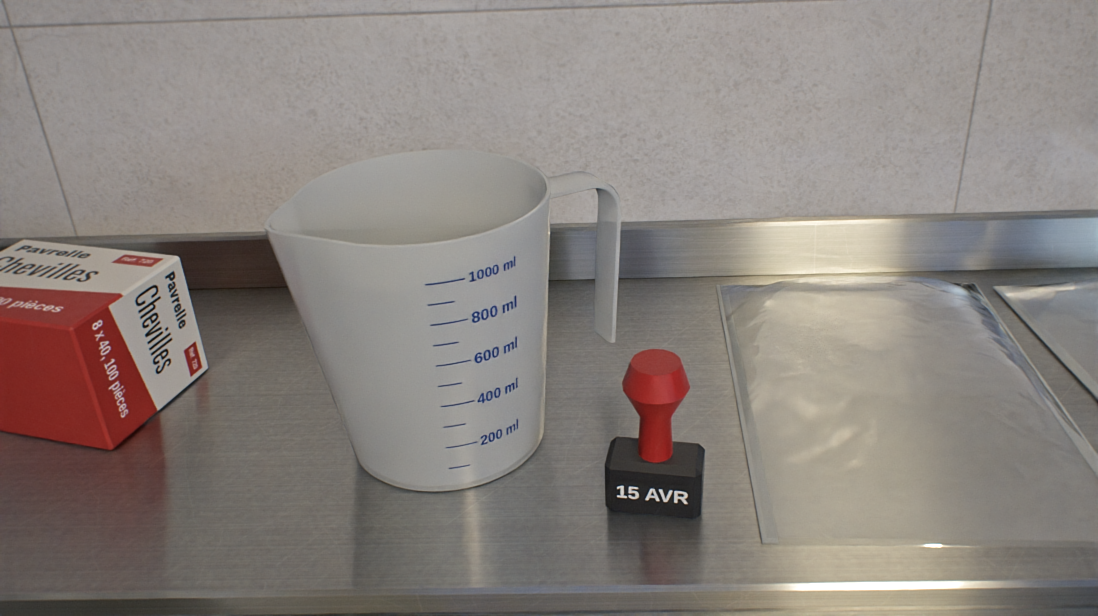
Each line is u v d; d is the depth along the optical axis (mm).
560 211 638
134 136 618
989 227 625
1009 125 603
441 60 590
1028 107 598
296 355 577
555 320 604
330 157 623
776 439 485
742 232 630
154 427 515
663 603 402
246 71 596
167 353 529
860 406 508
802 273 644
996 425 489
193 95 604
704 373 542
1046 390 515
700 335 580
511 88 598
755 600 400
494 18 577
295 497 459
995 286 622
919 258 637
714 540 422
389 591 403
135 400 509
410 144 617
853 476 457
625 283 646
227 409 528
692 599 400
